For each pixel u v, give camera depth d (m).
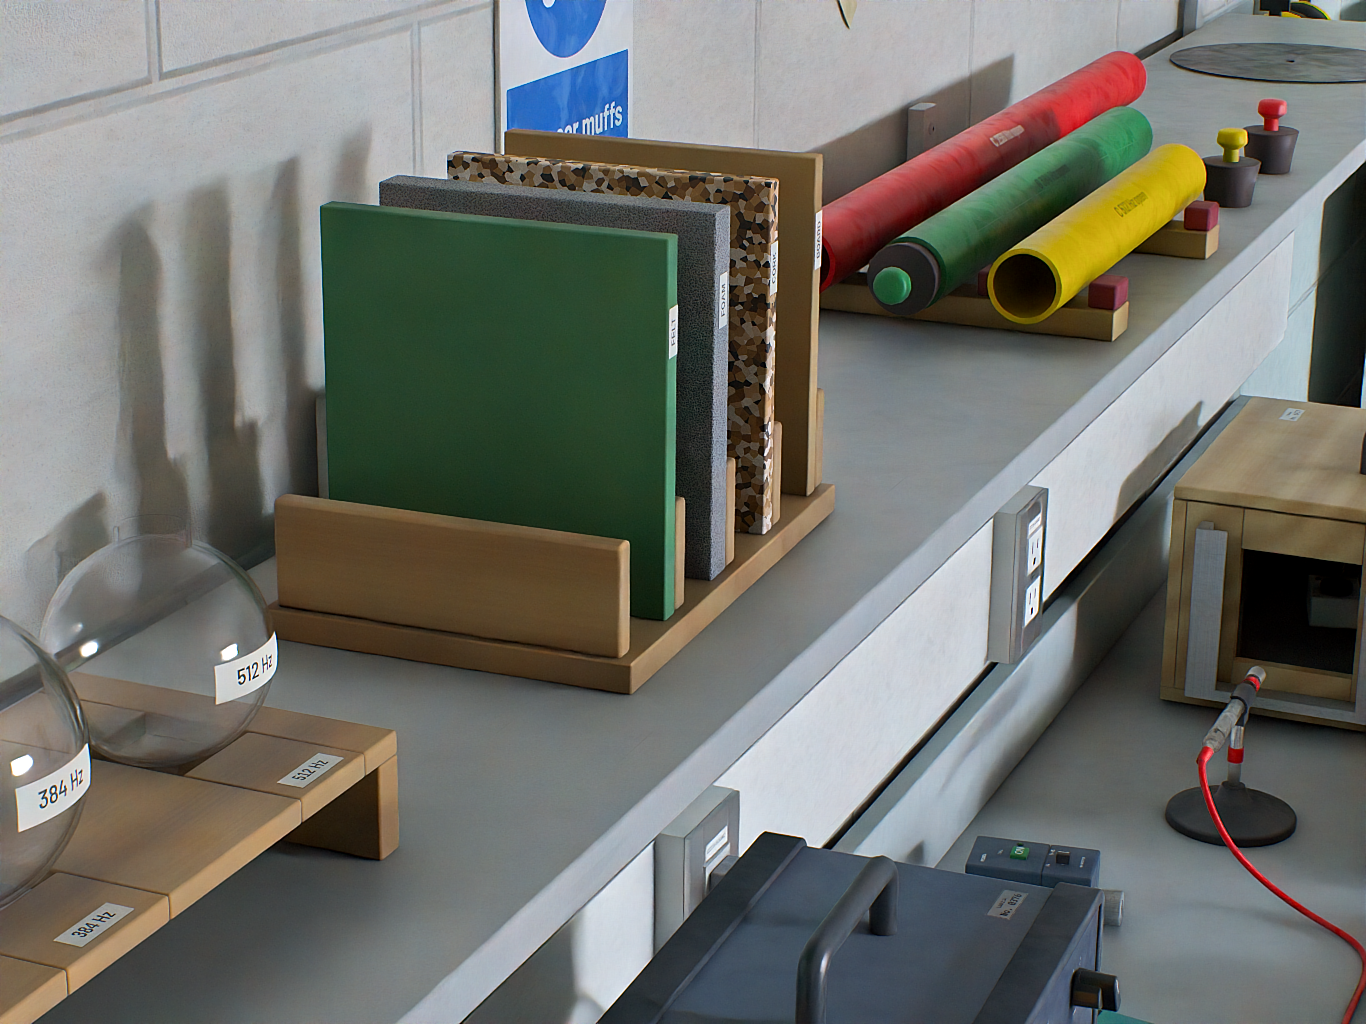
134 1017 0.777
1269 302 2.855
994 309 1.501
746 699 1.002
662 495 1.027
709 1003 1.212
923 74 1.893
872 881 1.239
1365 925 2.011
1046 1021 1.236
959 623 1.972
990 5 2.011
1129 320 1.525
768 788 1.649
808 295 1.159
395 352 1.050
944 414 1.349
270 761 0.846
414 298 1.040
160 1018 0.776
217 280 1.114
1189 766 2.279
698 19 1.525
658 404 1.016
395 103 1.228
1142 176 1.625
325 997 0.789
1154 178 1.632
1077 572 2.474
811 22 1.685
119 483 1.070
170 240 1.079
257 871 0.865
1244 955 1.965
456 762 0.946
